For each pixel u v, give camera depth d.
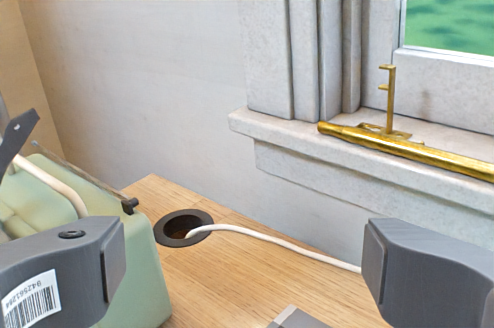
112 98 0.811
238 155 0.637
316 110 0.499
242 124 0.541
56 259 0.100
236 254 0.574
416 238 0.111
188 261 0.571
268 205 0.640
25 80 0.977
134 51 0.701
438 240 0.110
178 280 0.543
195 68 0.619
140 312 0.445
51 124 1.051
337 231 0.569
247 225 0.624
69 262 0.102
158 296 0.458
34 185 0.487
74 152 1.044
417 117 0.489
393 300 0.110
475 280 0.091
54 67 0.924
